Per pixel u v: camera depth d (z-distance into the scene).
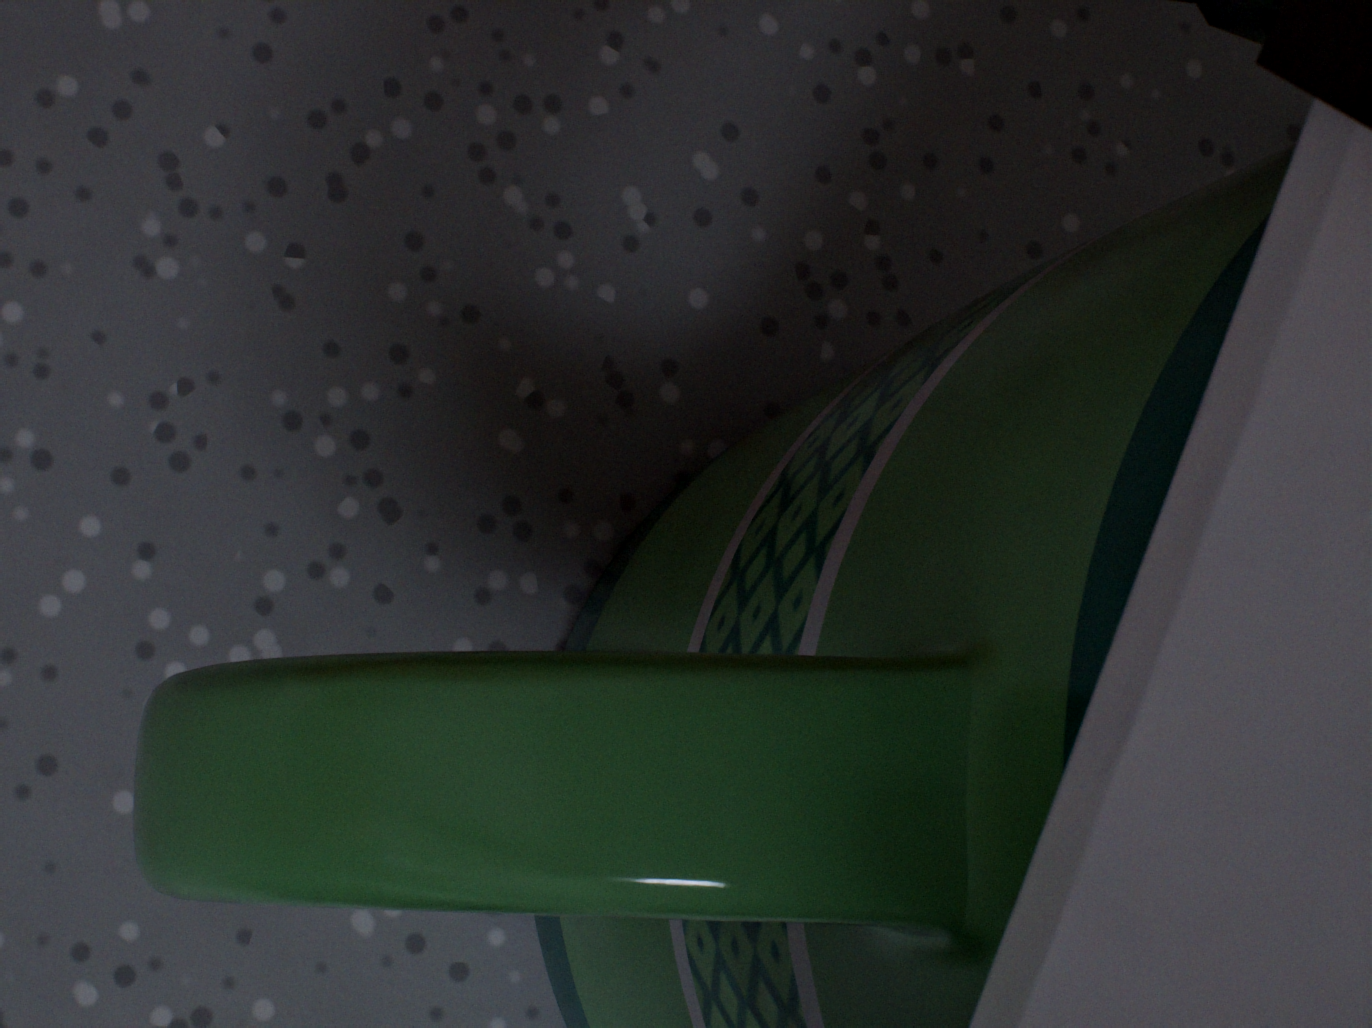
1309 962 0.087
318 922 0.231
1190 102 0.268
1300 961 0.087
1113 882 0.098
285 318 0.234
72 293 0.228
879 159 0.256
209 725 0.160
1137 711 0.100
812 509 0.185
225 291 0.233
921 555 0.163
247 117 0.235
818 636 0.174
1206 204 0.162
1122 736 0.100
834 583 0.175
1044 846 0.105
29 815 0.223
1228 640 0.096
